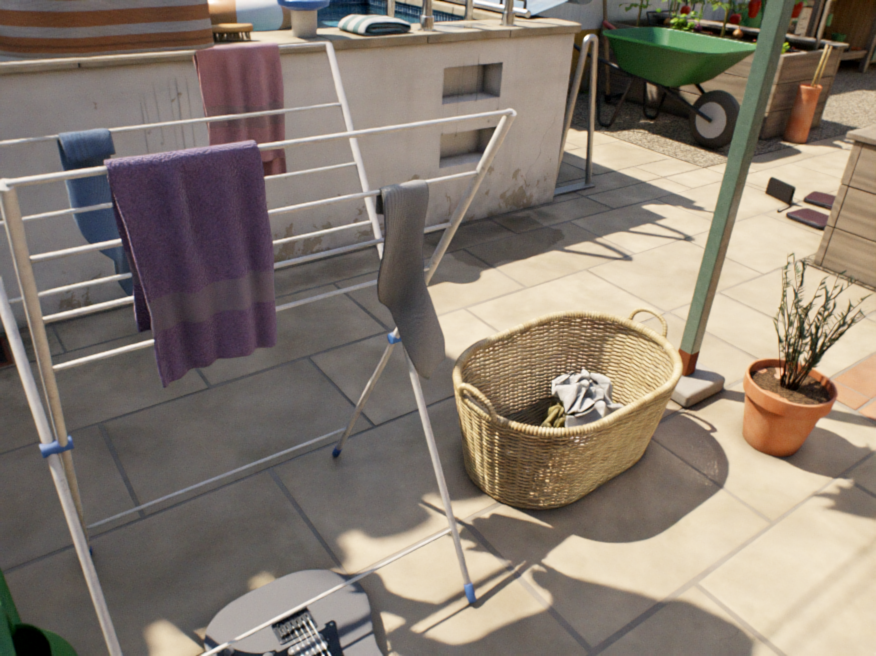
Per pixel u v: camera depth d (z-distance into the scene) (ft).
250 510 5.340
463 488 5.642
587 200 11.414
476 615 4.636
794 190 11.506
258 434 6.097
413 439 6.135
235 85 4.029
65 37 3.197
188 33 3.433
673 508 5.553
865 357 7.640
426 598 4.733
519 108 10.039
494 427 5.066
